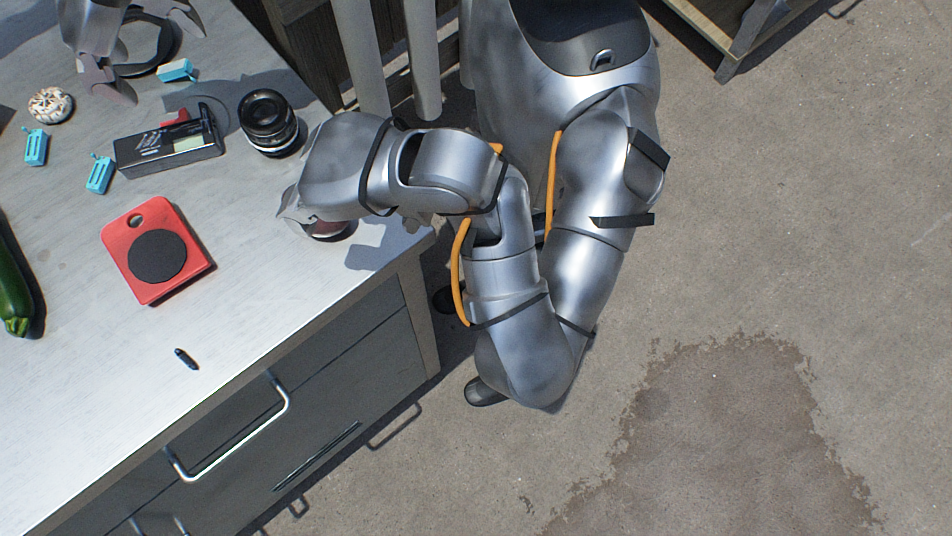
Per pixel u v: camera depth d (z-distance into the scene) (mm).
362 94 1419
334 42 1695
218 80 834
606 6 564
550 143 608
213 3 873
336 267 753
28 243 760
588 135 559
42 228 766
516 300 512
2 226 766
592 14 564
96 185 766
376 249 761
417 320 1126
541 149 626
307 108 821
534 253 526
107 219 770
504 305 511
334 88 1461
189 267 729
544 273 564
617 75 572
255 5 1440
